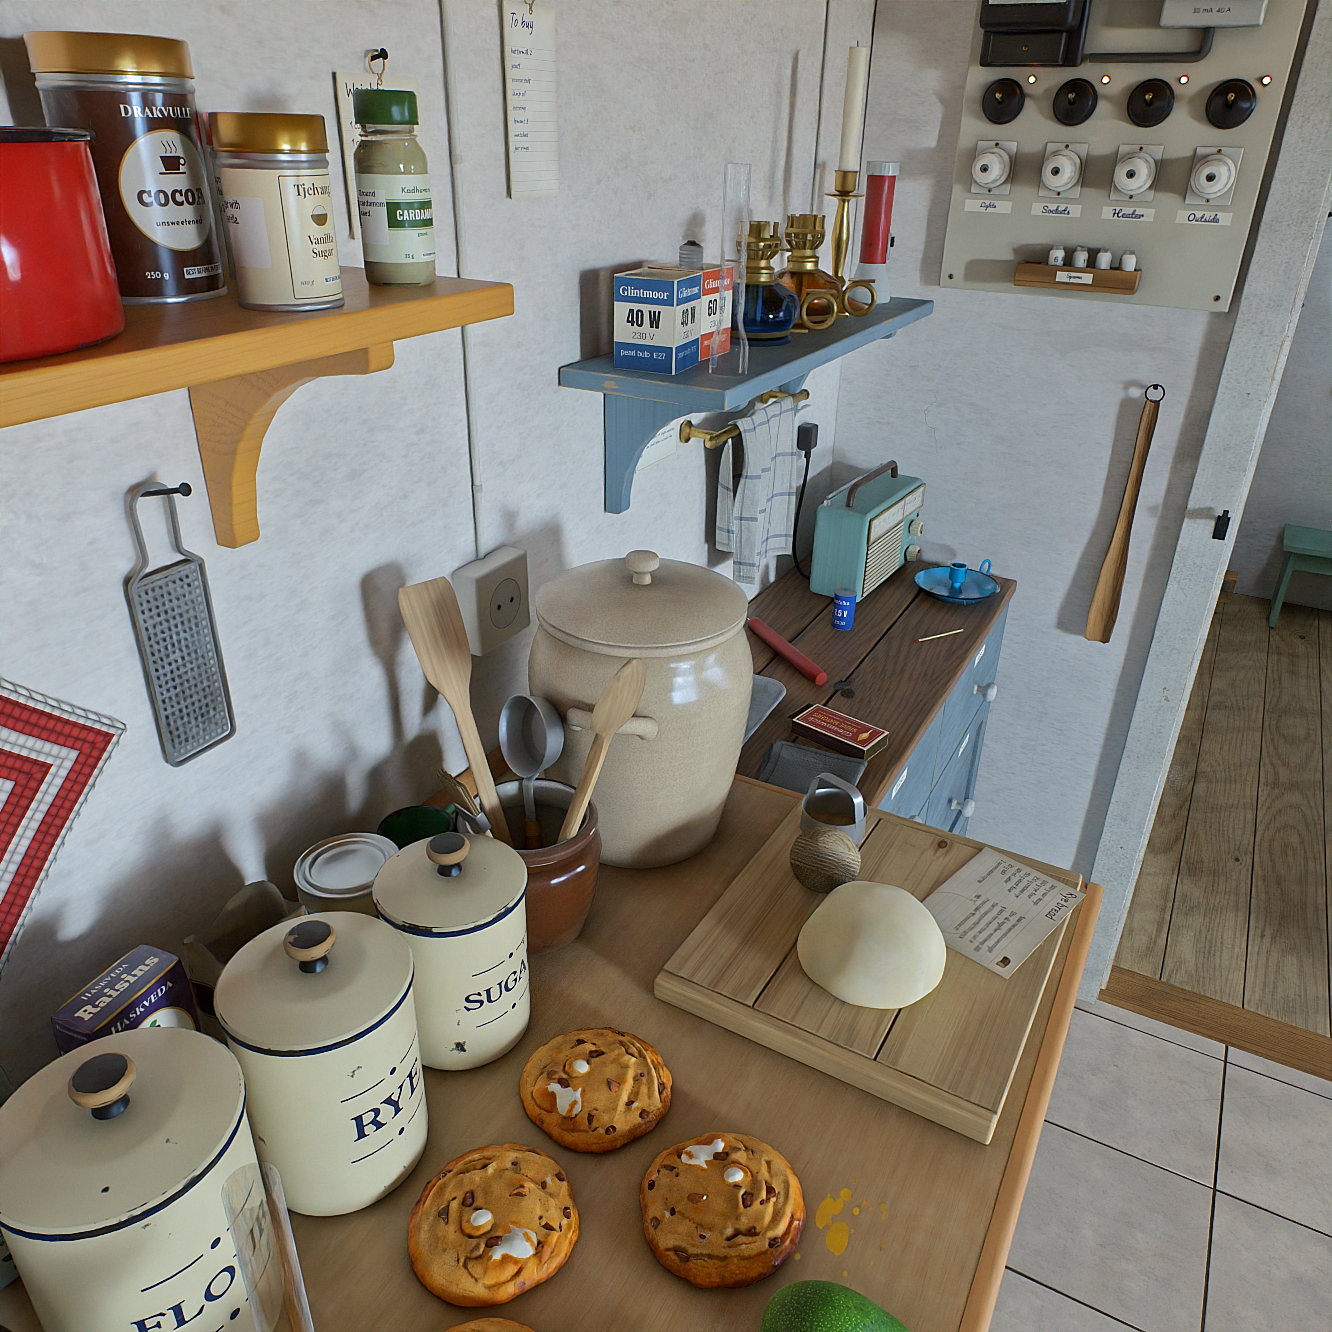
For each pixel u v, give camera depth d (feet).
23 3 1.821
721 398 3.263
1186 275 4.932
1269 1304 5.057
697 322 3.518
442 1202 2.166
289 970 2.083
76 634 2.193
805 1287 1.889
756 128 4.368
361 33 2.474
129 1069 1.704
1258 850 8.279
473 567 3.286
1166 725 5.822
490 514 3.371
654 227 3.843
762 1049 2.611
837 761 4.128
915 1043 2.554
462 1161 2.246
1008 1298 5.056
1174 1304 5.047
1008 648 6.160
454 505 3.196
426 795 3.429
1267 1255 5.279
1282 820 8.650
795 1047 2.560
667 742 2.936
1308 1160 5.776
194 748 2.504
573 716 2.855
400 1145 2.207
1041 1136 5.875
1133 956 7.180
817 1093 2.495
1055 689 6.122
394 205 2.030
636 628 2.841
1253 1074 6.298
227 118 1.679
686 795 3.075
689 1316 2.022
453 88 2.740
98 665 2.255
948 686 4.767
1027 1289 5.097
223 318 1.745
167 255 1.836
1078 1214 5.456
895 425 5.955
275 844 2.863
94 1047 1.863
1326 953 7.248
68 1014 2.131
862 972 2.602
